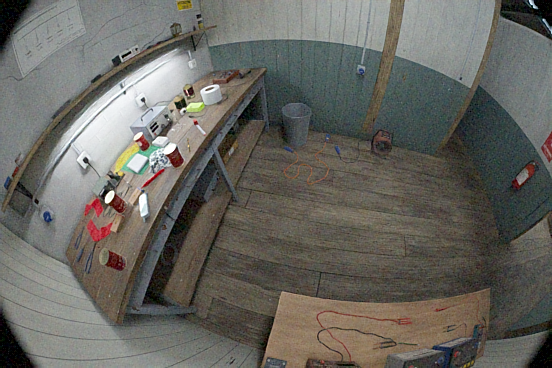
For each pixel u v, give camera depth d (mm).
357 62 1447
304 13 1165
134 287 538
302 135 2022
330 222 1544
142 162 843
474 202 1474
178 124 1095
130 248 564
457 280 991
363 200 1658
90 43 404
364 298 1111
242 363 620
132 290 522
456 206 1489
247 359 691
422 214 1496
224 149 1791
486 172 1548
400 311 572
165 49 930
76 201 613
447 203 1532
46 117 306
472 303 449
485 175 1570
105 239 576
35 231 264
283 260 1362
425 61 1132
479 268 968
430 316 508
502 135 1138
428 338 433
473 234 1228
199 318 1050
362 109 1875
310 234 1488
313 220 1567
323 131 2298
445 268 1107
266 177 1884
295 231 1512
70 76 379
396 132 1959
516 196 860
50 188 406
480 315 369
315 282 1237
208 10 1208
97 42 450
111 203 596
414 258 1242
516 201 851
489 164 1478
